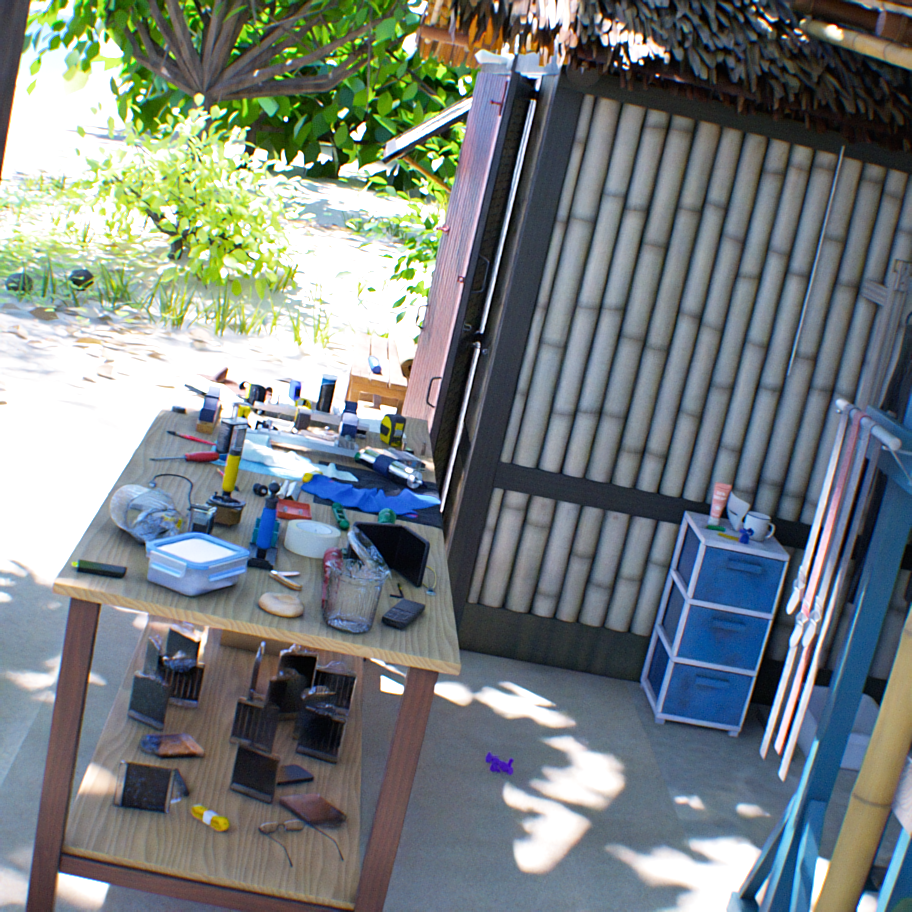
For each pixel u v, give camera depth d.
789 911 3.924
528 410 5.731
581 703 5.609
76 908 3.561
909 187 5.617
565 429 5.743
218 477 4.216
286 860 3.552
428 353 7.568
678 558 5.774
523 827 4.531
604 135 5.532
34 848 3.353
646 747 5.328
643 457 5.796
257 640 4.762
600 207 5.604
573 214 5.594
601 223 5.601
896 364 5.557
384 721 5.078
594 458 5.776
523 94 5.835
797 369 5.730
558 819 4.632
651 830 4.684
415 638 3.341
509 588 5.881
